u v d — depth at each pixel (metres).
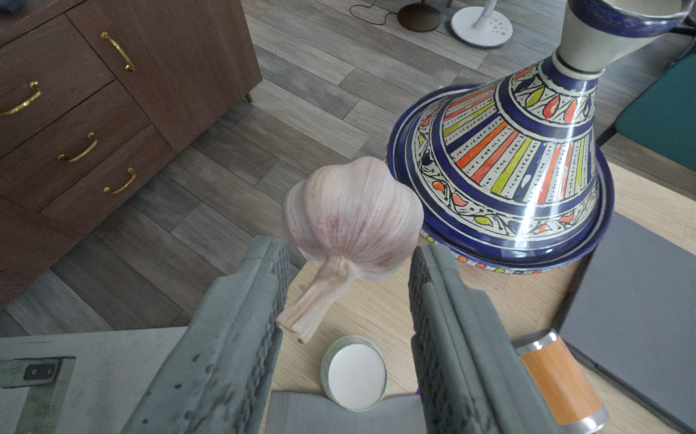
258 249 0.095
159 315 1.086
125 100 0.947
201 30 1.038
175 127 1.153
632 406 0.350
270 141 1.431
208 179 1.335
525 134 0.294
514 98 0.295
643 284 0.389
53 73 0.765
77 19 0.750
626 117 0.665
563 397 0.297
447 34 1.793
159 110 1.061
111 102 0.916
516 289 0.406
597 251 0.407
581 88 0.265
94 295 1.113
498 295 0.403
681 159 0.652
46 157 0.848
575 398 0.294
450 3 1.885
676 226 0.450
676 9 0.213
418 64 1.678
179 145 1.212
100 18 0.788
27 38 0.694
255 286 0.081
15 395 0.513
